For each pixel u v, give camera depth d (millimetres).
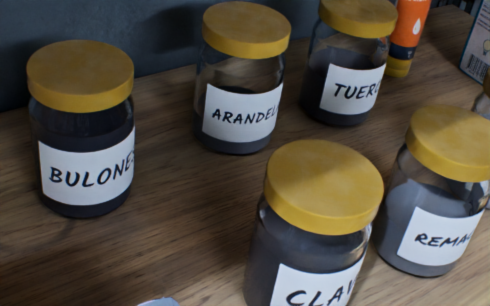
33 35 559
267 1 711
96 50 467
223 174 565
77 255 470
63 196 476
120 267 468
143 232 498
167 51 665
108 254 476
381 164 613
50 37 571
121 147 470
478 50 748
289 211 380
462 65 774
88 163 458
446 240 477
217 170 567
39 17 552
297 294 415
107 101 436
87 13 580
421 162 451
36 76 431
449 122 471
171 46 665
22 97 589
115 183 485
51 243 474
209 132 569
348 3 597
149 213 514
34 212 494
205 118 564
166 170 556
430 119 470
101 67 451
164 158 568
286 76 703
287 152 413
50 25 564
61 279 451
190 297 459
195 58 695
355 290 489
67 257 467
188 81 665
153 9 623
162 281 465
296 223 382
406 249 490
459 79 764
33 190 512
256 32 525
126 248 483
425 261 491
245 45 511
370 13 589
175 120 612
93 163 460
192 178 554
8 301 429
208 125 565
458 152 444
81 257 469
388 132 655
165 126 602
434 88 737
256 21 540
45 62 445
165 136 591
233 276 480
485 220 576
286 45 537
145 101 627
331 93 618
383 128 659
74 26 580
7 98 580
